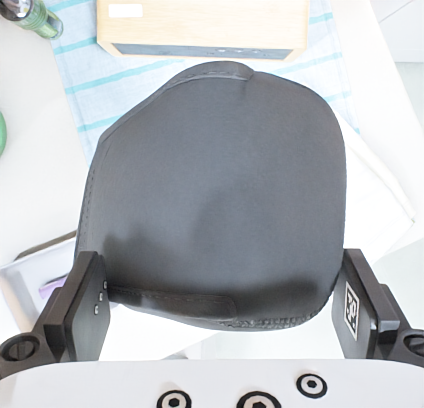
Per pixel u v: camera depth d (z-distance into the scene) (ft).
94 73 1.597
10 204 1.653
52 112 1.615
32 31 1.579
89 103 1.609
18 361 0.374
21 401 0.282
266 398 0.277
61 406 0.277
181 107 0.463
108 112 1.614
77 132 1.625
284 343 4.505
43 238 1.671
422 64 4.191
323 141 0.483
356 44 1.605
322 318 4.480
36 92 1.605
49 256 1.667
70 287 0.451
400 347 0.382
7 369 0.366
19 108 1.611
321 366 0.302
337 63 1.608
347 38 1.602
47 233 1.669
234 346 4.499
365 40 1.604
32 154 1.632
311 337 4.502
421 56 3.809
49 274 1.678
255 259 0.422
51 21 1.438
